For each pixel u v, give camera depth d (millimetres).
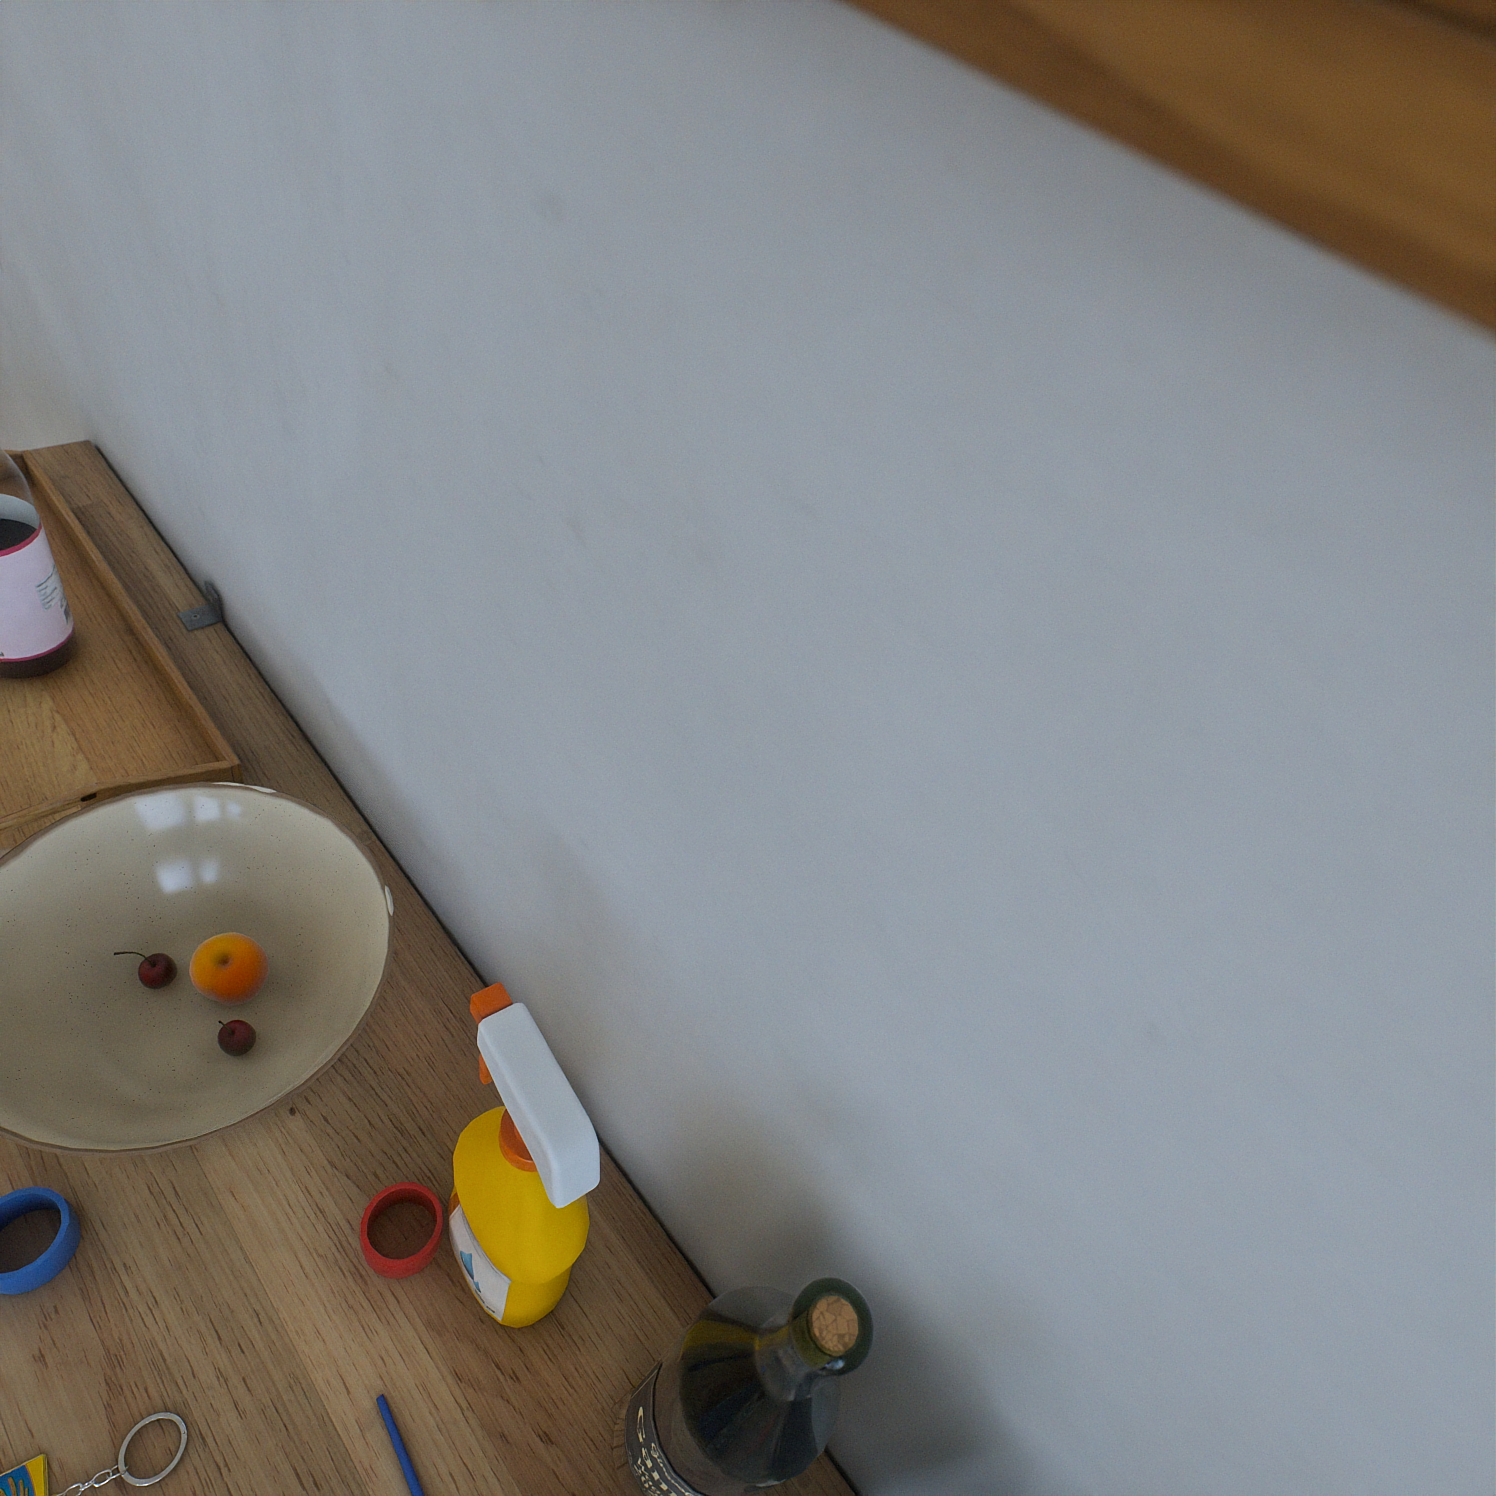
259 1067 642
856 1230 462
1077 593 253
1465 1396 258
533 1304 555
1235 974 260
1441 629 196
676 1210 623
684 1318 611
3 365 1244
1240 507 215
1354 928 232
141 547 939
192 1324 551
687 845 444
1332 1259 272
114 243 729
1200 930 263
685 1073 536
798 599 331
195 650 871
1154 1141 304
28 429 1288
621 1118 633
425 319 441
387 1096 657
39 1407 515
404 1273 579
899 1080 391
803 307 283
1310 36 98
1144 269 212
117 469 999
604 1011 587
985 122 225
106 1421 517
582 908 554
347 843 671
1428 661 200
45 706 788
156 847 671
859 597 310
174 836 674
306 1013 669
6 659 775
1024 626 269
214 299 623
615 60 300
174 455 825
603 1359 586
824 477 302
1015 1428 424
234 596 851
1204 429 215
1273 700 226
